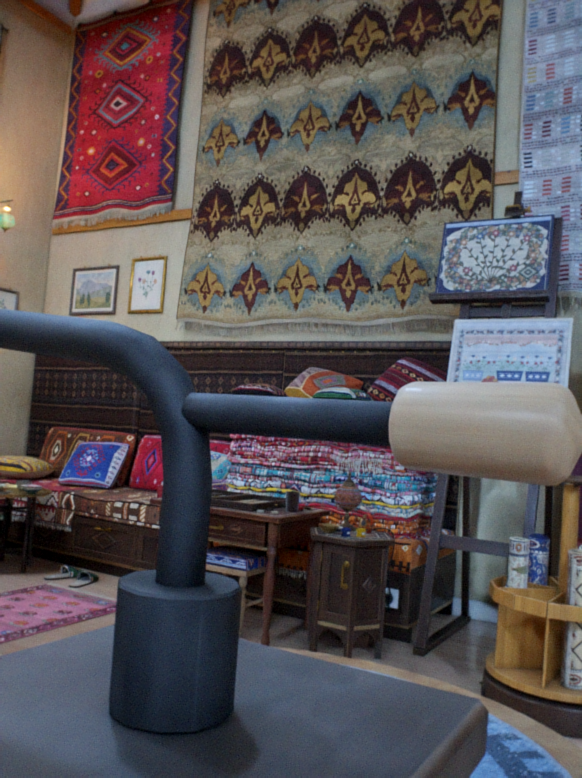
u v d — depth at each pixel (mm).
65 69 5606
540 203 3629
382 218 4069
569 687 2268
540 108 3658
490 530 3647
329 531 2938
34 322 283
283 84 4482
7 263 5209
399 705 261
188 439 240
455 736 240
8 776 187
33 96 5345
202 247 4696
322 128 4301
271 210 4459
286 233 4379
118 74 5219
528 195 3666
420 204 3954
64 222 5417
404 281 3956
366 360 4035
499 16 3806
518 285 3249
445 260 3474
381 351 3993
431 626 3441
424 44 4006
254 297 4468
